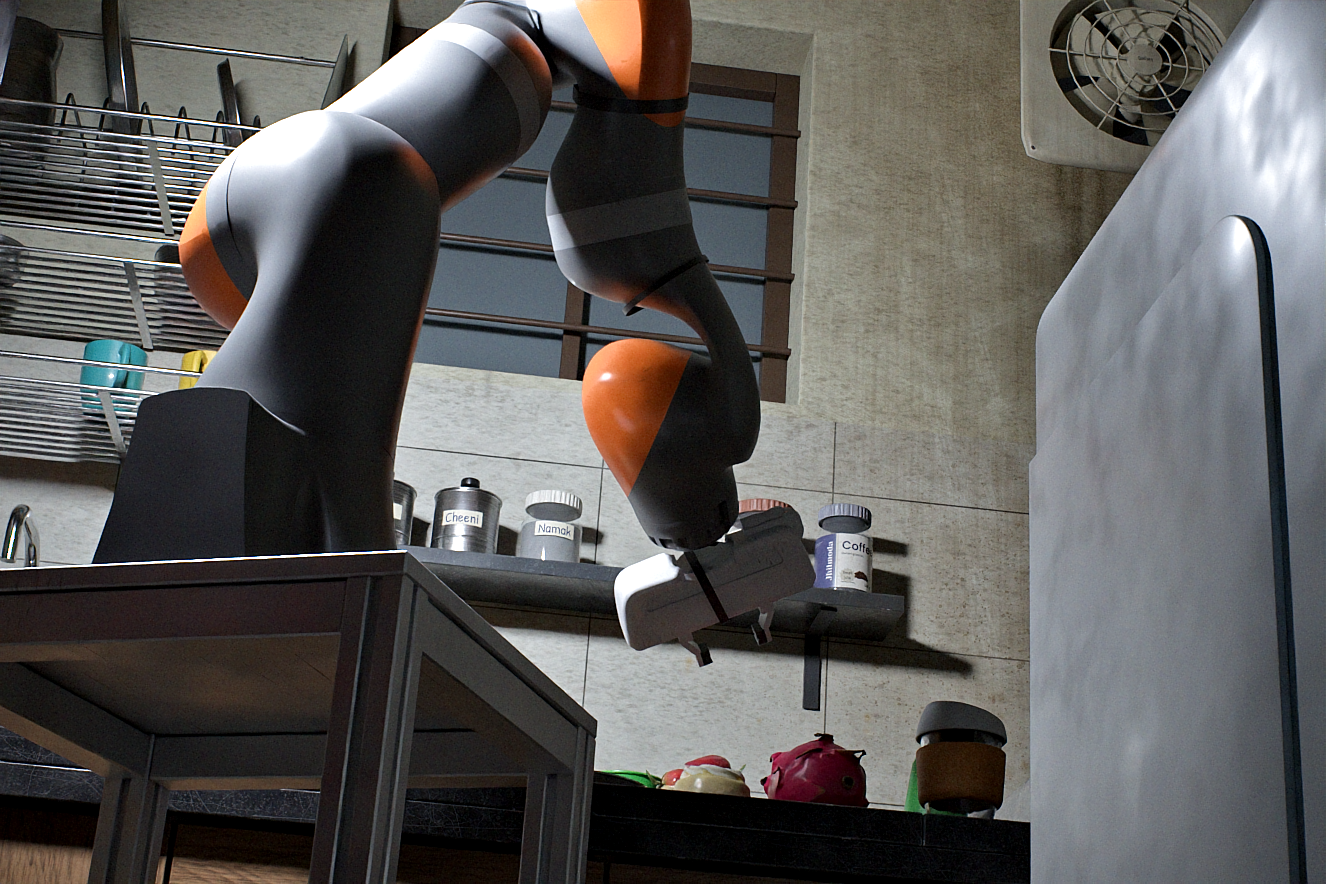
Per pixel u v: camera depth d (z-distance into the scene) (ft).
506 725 4.833
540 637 8.419
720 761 6.587
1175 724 2.460
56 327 8.669
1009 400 9.118
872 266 9.291
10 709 4.995
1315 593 2.138
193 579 4.421
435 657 4.422
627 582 6.749
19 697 5.028
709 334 6.379
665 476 6.454
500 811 6.074
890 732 8.454
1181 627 2.477
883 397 9.043
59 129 8.144
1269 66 2.432
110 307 8.344
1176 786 2.433
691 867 6.664
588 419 6.477
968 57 9.801
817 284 9.219
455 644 4.530
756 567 6.797
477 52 5.822
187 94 9.181
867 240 9.340
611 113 6.250
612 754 8.269
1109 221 3.003
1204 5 10.023
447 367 8.831
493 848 6.588
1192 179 2.655
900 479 8.901
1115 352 2.892
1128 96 9.926
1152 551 2.610
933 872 6.171
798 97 10.019
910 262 9.325
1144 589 2.623
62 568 4.529
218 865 5.985
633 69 6.209
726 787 6.467
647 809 6.133
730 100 10.070
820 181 9.428
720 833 6.134
